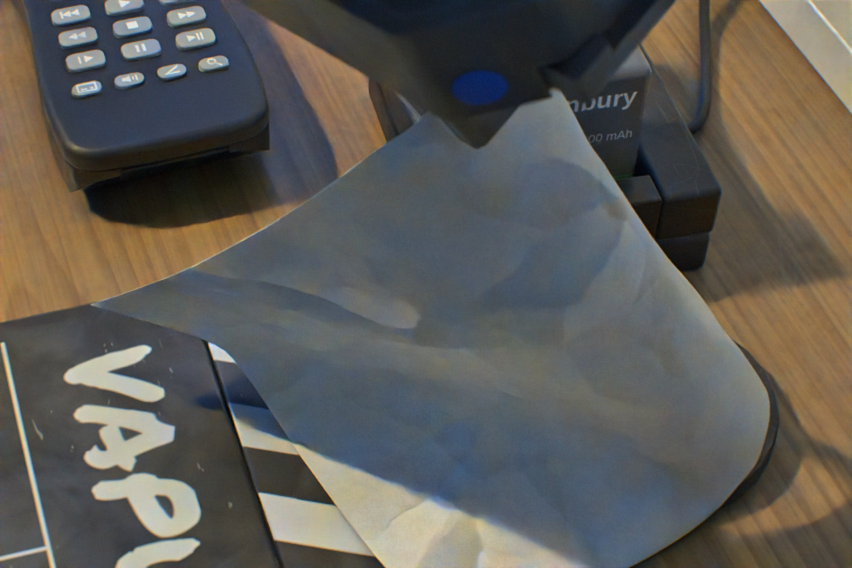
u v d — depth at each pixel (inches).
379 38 9.21
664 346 15.03
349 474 16.78
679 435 15.85
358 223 13.55
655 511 16.70
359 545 16.26
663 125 19.18
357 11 9.16
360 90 21.41
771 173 20.69
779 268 19.56
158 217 19.67
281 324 16.24
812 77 22.05
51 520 16.27
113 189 19.96
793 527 17.00
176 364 17.73
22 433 16.99
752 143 21.06
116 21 20.45
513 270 13.91
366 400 17.16
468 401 16.93
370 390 17.16
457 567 16.04
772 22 22.84
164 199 19.88
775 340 18.77
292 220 13.72
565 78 9.23
